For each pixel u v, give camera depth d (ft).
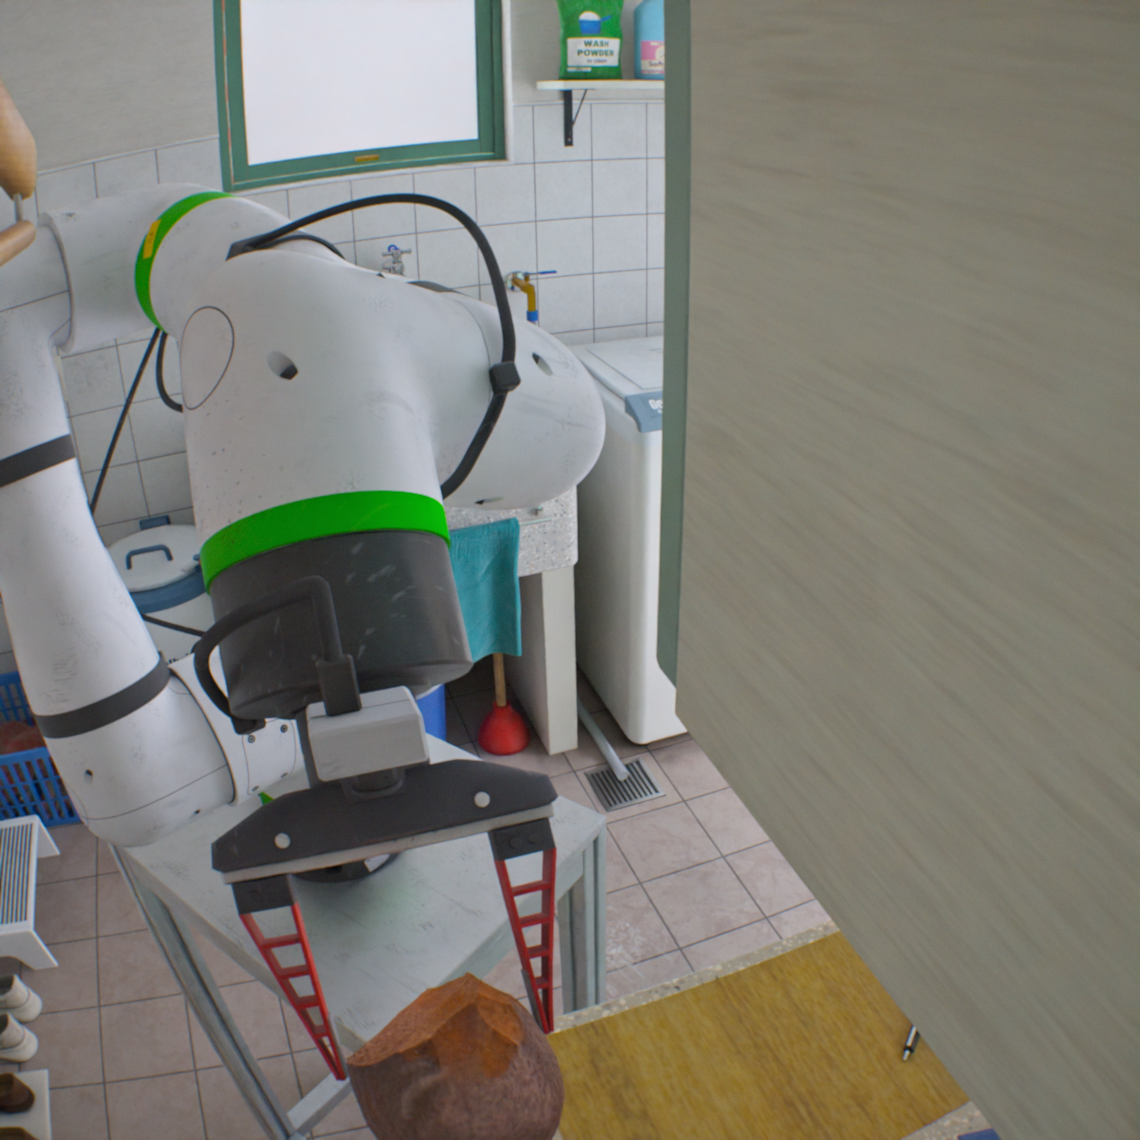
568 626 7.185
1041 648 0.392
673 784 7.393
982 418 0.402
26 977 5.384
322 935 2.664
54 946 5.675
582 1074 2.218
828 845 0.610
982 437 0.405
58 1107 4.505
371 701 1.009
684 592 0.761
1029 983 0.421
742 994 2.434
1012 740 0.420
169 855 2.918
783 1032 2.309
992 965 0.451
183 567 6.246
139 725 2.233
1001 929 0.442
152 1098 4.706
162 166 6.036
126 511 7.166
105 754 2.178
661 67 6.645
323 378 1.138
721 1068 2.219
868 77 0.410
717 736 0.752
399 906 2.781
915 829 0.510
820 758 0.602
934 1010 0.509
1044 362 0.357
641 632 7.112
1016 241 0.353
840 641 0.556
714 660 0.732
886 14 0.382
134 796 2.228
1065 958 0.393
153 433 6.972
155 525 6.970
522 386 1.449
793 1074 2.185
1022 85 0.320
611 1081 2.197
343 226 6.805
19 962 5.490
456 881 2.880
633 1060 2.255
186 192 2.177
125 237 2.120
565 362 1.559
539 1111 1.001
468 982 1.084
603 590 7.552
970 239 0.380
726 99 0.539
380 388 1.185
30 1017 5.042
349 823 1.121
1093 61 0.281
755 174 0.532
